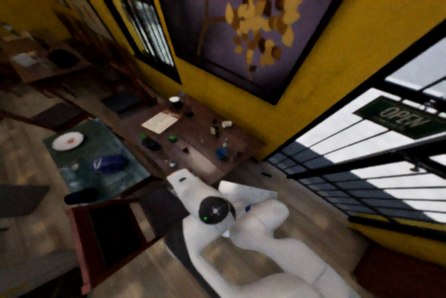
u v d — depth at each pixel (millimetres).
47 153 1689
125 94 1770
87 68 1484
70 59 1455
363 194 1448
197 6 603
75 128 1344
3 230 1222
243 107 969
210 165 842
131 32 1554
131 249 680
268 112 834
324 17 372
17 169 1571
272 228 434
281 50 508
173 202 986
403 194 1452
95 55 2316
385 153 615
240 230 430
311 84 544
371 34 353
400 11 303
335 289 292
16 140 1792
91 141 1261
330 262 1141
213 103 1230
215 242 1210
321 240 1223
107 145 1238
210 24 626
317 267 325
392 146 1807
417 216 1337
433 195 1448
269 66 587
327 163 1645
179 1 645
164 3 716
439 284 762
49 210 1340
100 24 1610
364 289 1055
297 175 1320
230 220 309
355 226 1229
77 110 1495
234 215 329
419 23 298
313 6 372
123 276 1084
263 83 675
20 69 1423
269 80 639
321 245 1204
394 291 852
